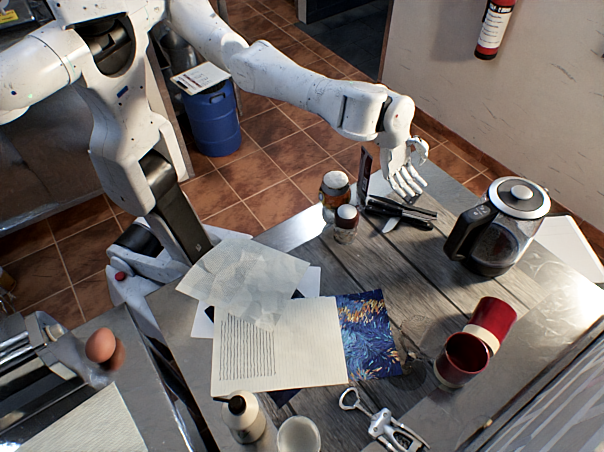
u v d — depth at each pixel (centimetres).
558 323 93.0
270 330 92.9
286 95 85.8
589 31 170.9
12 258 214.6
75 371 80.9
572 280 99.8
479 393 83.9
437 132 270.1
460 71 233.6
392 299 97.5
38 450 77.0
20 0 176.2
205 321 95.0
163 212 122.4
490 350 83.7
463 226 85.5
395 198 117.7
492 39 197.3
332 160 256.1
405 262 104.0
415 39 250.2
